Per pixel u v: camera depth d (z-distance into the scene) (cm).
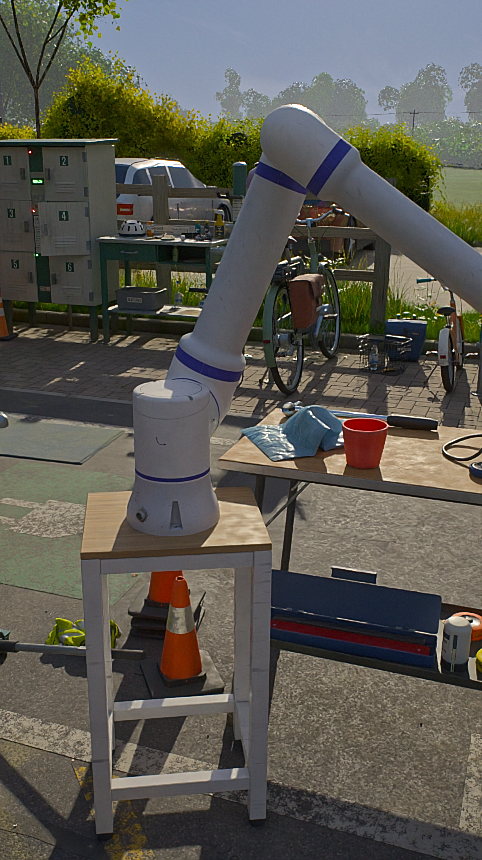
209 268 631.2
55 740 212.2
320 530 335.9
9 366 602.5
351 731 216.7
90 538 164.9
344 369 602.3
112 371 590.8
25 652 250.4
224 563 163.8
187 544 162.7
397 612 214.0
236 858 176.7
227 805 191.3
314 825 185.8
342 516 349.6
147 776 180.8
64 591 286.1
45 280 686.9
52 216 645.8
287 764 204.6
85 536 165.8
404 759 206.7
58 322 758.7
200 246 625.5
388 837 182.5
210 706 205.9
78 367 601.4
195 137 1936.1
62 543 322.2
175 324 719.3
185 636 230.5
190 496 166.7
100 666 167.1
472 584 293.6
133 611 257.4
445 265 151.3
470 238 1540.7
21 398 520.5
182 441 162.6
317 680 238.1
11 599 280.7
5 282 698.3
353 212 153.1
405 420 216.7
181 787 179.2
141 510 167.1
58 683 235.6
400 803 192.4
